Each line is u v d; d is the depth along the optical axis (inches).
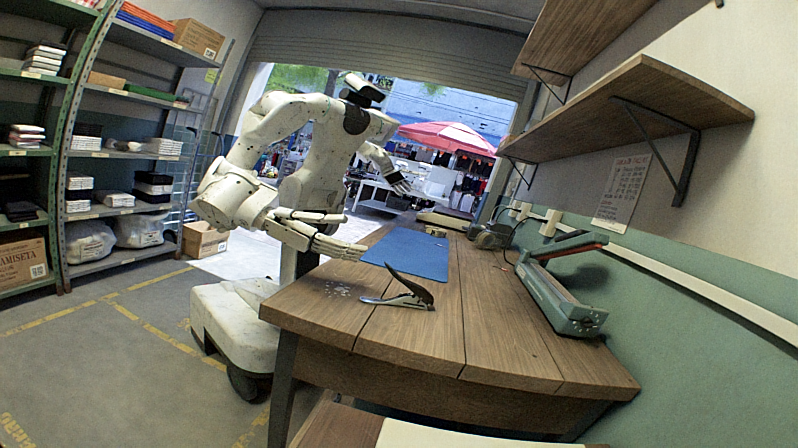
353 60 79.64
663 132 18.49
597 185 30.18
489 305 22.55
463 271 30.67
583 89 42.04
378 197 297.06
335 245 18.18
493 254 42.94
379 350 14.24
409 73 78.08
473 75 75.29
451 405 15.11
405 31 74.47
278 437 18.15
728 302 9.51
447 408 15.19
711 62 13.54
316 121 32.59
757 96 9.59
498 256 42.30
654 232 18.37
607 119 20.69
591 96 17.46
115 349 32.87
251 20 78.89
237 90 87.28
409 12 72.52
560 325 18.55
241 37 79.62
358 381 15.71
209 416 28.97
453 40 73.07
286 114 27.62
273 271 84.95
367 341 14.25
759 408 4.63
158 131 67.44
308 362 16.02
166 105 52.98
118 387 26.06
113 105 50.57
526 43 41.91
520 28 67.16
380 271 24.98
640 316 16.40
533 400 14.33
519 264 33.17
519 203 60.64
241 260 85.87
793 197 7.25
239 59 84.60
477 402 14.84
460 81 76.41
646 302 16.44
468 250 41.77
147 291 52.67
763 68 8.57
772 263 7.87
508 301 24.31
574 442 14.72
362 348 14.37
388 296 20.24
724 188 12.38
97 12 25.34
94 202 48.75
